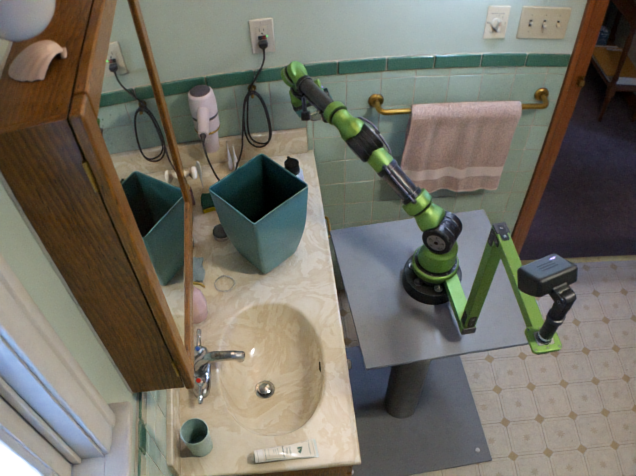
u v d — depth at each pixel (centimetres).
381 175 145.8
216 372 169.2
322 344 168.8
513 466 233.6
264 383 180.2
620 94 314.1
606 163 291.9
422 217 148.8
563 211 281.2
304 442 157.1
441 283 166.3
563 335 253.8
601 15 146.3
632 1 235.8
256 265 178.6
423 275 162.8
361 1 149.5
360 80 174.1
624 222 275.0
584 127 304.3
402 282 174.1
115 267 87.5
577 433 235.5
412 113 176.3
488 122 178.2
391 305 171.3
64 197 73.8
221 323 175.5
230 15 153.0
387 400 240.9
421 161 193.3
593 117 307.2
